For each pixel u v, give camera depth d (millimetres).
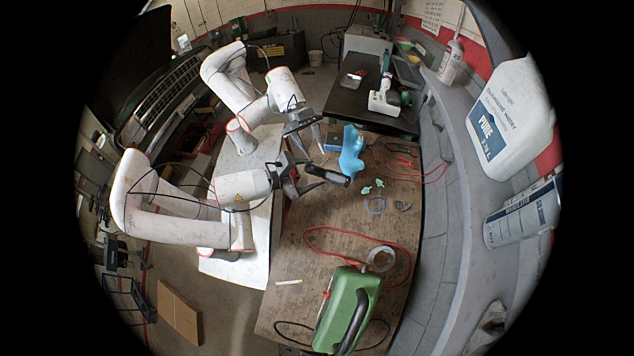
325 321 292
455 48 217
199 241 294
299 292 523
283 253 605
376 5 1472
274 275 559
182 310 822
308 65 3040
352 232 627
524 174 125
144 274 977
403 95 898
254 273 613
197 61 1197
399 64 1096
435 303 319
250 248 374
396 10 843
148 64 841
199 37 2233
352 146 596
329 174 440
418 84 900
